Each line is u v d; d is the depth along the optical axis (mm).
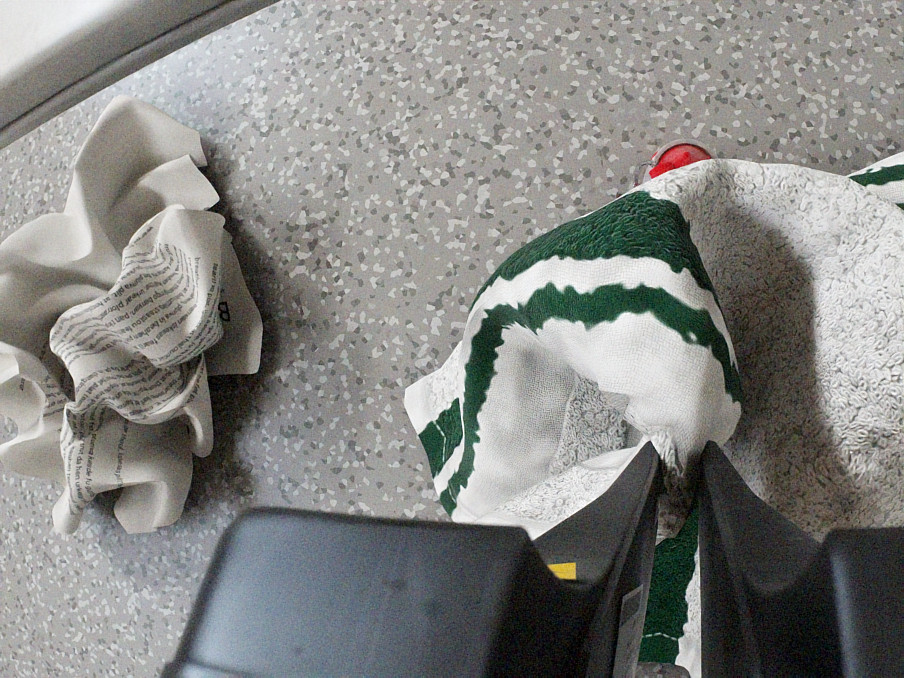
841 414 151
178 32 336
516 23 245
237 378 263
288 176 265
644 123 229
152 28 323
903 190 163
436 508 237
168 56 290
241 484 258
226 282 258
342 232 256
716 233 163
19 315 255
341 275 254
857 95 209
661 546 208
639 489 112
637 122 230
